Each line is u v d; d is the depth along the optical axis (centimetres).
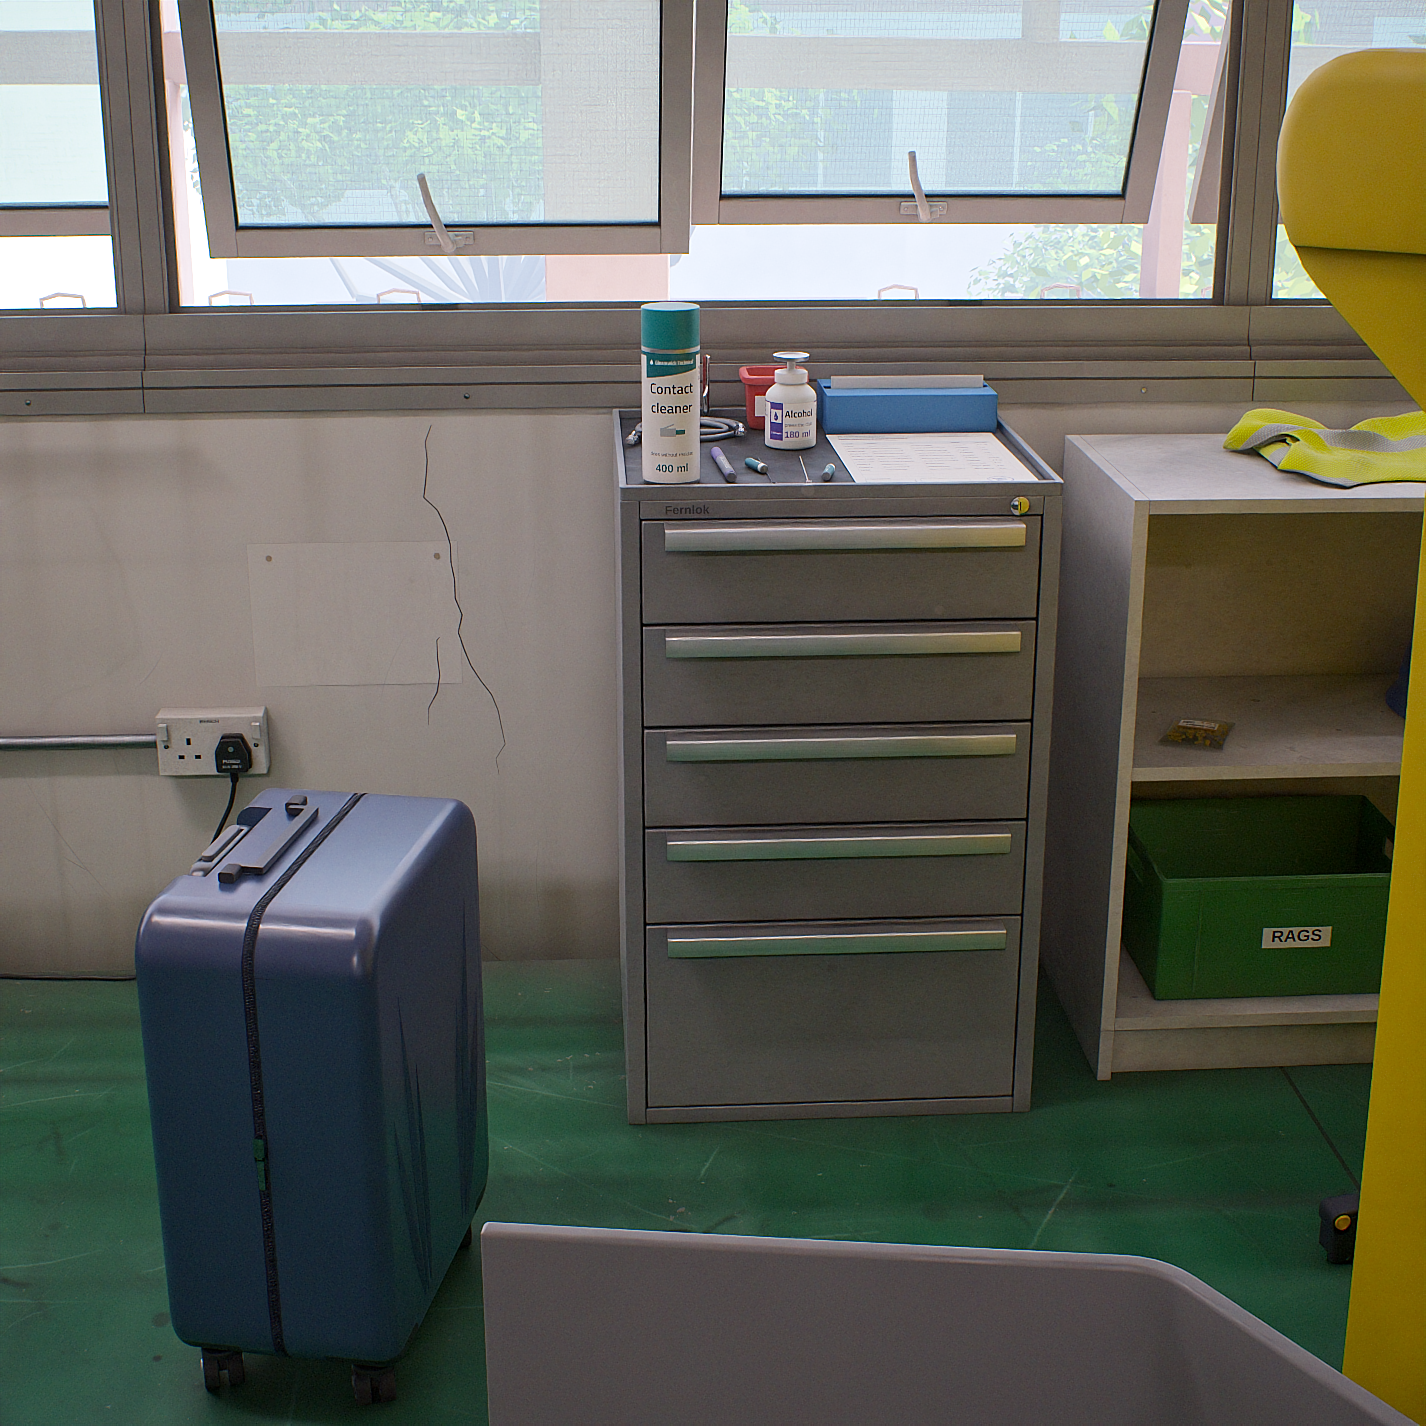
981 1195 251.0
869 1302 34.8
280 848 207.3
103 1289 232.1
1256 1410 32.7
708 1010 262.1
